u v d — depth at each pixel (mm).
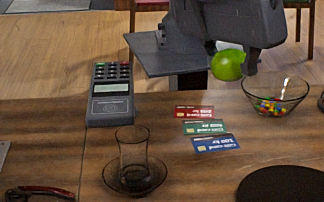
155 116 1017
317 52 3670
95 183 820
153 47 1489
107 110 870
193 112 1026
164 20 1486
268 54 3648
